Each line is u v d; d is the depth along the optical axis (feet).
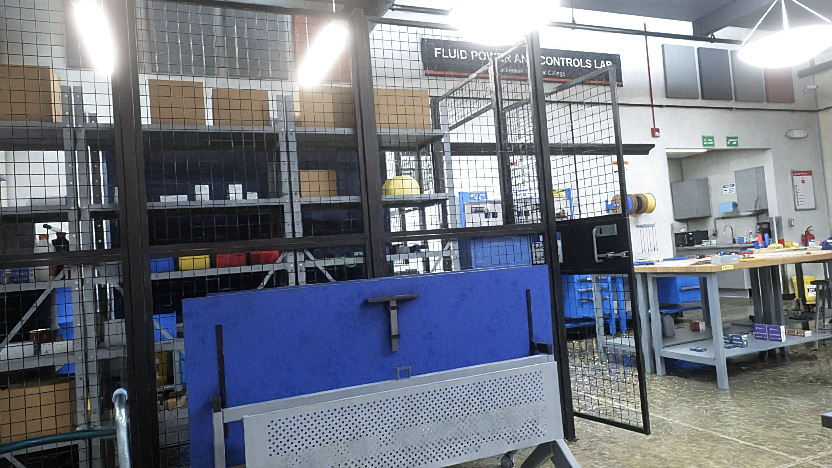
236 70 18.991
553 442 7.858
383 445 6.414
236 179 10.586
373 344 7.240
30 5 16.984
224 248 8.690
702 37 26.926
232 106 9.190
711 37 27.379
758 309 17.503
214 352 6.492
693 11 26.503
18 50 16.780
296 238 9.129
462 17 15.374
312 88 9.443
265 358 6.710
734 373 14.980
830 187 30.607
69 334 12.798
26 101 8.061
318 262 9.322
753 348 14.611
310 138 10.241
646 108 26.250
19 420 7.779
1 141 8.836
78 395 7.896
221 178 10.502
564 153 24.165
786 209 29.483
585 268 10.925
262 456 5.902
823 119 30.751
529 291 8.184
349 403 6.297
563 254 11.381
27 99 8.067
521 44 11.631
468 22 15.426
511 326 8.054
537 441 7.204
